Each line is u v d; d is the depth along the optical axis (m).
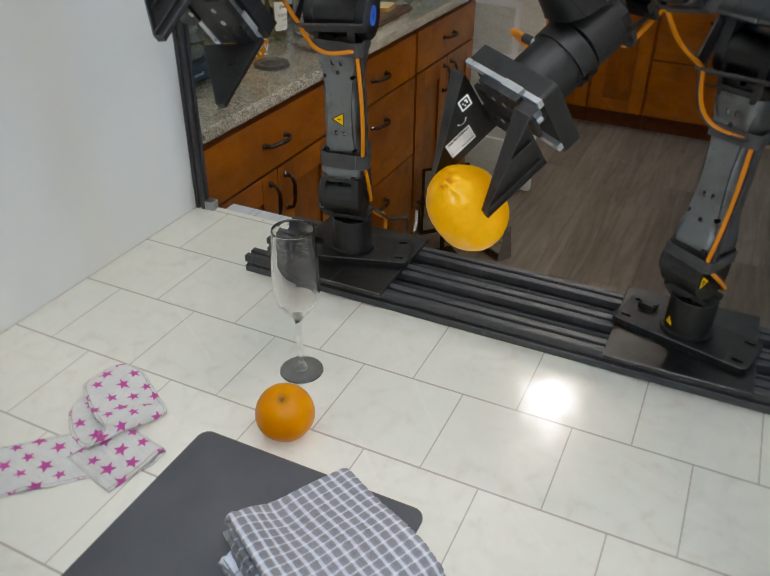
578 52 0.629
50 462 0.855
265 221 1.368
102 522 0.787
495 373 1.005
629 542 0.774
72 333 1.070
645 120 4.150
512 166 0.644
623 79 4.009
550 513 0.805
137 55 1.180
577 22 0.633
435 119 2.929
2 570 0.735
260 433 0.904
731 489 0.836
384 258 1.168
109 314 1.112
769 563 0.752
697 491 0.833
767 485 0.841
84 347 1.043
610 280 2.826
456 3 2.753
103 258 1.220
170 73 1.260
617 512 0.807
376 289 1.111
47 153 1.066
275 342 1.058
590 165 3.747
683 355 0.984
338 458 0.870
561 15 0.616
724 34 0.827
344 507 0.725
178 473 0.843
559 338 1.023
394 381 0.989
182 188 1.362
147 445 0.868
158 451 0.861
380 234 1.255
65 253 1.143
